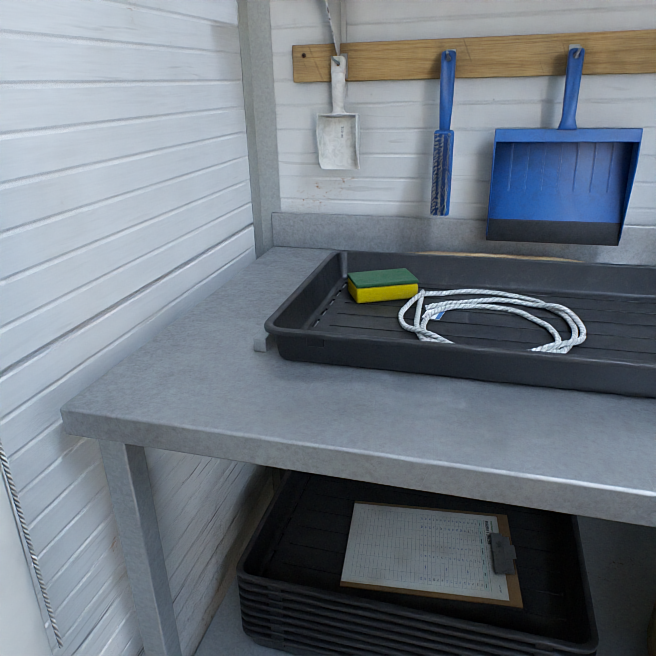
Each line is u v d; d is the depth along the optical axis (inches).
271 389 28.17
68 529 30.35
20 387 26.25
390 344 27.99
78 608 31.74
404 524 45.78
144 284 35.25
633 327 33.62
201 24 39.19
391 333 33.67
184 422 25.60
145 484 30.77
